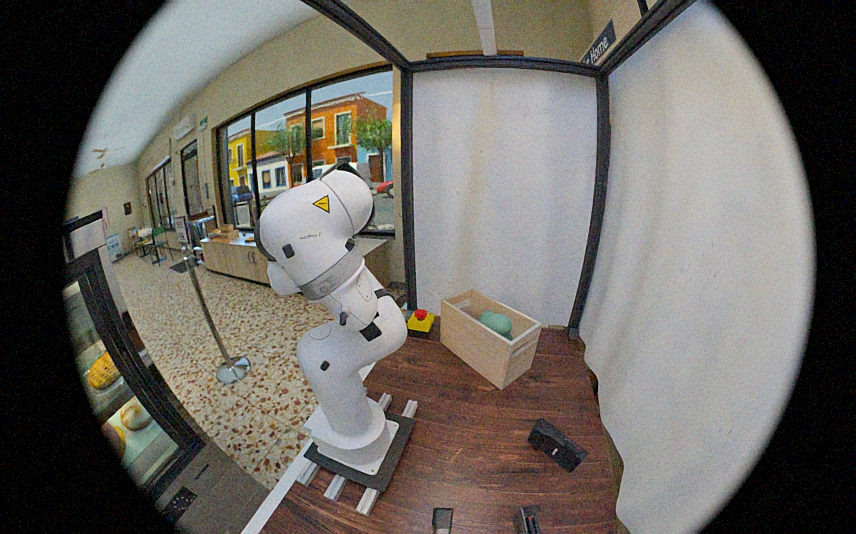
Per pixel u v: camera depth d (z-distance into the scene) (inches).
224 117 94.73
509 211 28.72
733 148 5.55
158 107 77.20
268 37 70.07
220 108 93.26
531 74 21.72
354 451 12.53
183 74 62.46
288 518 8.61
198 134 103.98
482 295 28.43
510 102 23.96
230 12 39.59
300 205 7.82
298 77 79.42
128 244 159.05
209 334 63.29
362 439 13.19
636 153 16.33
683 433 6.89
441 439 17.01
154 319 62.20
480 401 20.80
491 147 26.53
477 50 64.47
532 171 25.86
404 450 15.91
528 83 22.28
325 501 10.77
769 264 3.87
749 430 2.67
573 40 54.12
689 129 8.58
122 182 133.50
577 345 27.32
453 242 30.77
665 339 11.51
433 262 32.81
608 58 15.02
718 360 6.56
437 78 24.30
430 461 15.04
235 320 73.86
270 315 79.87
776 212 3.33
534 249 28.69
